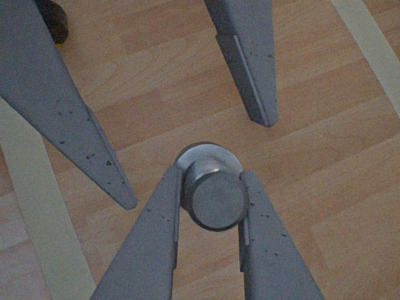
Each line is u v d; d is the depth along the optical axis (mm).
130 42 389
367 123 391
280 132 379
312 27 415
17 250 326
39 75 133
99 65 379
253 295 134
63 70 136
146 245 144
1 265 321
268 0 156
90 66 378
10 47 127
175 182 168
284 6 419
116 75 378
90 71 376
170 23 399
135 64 383
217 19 162
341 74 403
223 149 194
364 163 380
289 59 401
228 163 194
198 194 149
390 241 361
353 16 425
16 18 126
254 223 155
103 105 369
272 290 134
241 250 157
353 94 399
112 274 135
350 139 385
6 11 124
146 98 375
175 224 153
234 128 375
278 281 137
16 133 353
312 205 363
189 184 157
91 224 339
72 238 334
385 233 363
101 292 130
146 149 362
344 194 369
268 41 160
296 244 352
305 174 370
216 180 149
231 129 375
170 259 142
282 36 408
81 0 396
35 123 136
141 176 355
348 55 411
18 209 335
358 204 368
